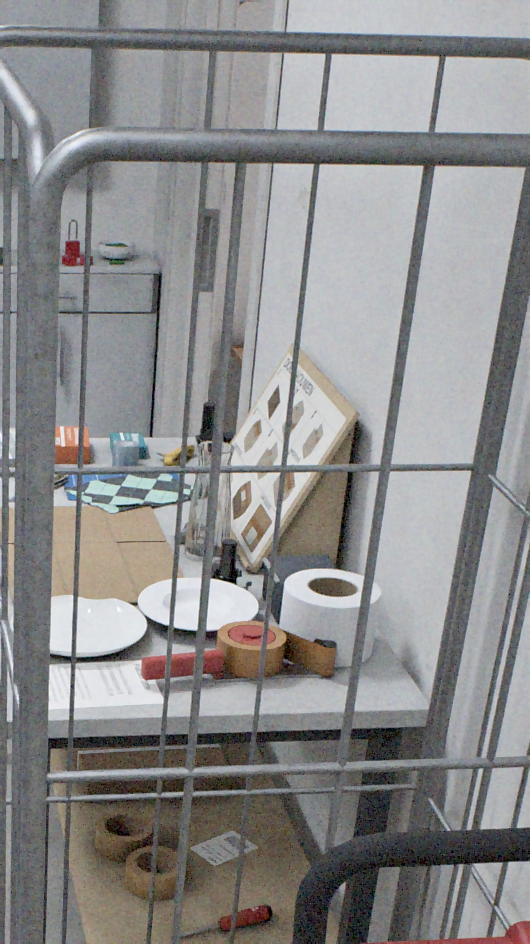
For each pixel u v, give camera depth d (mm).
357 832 2451
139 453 3205
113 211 4482
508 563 2035
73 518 2886
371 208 2539
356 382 2654
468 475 2162
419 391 2346
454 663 2127
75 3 4071
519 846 1205
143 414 4560
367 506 2620
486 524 2022
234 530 2839
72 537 2803
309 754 3045
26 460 1133
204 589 1205
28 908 1345
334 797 1330
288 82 3012
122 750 3124
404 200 2380
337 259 2737
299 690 2319
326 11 2746
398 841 1195
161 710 2249
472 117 2099
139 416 4561
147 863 2834
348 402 2610
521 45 1729
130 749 3129
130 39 1676
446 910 2192
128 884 2788
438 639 2305
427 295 2296
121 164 4414
